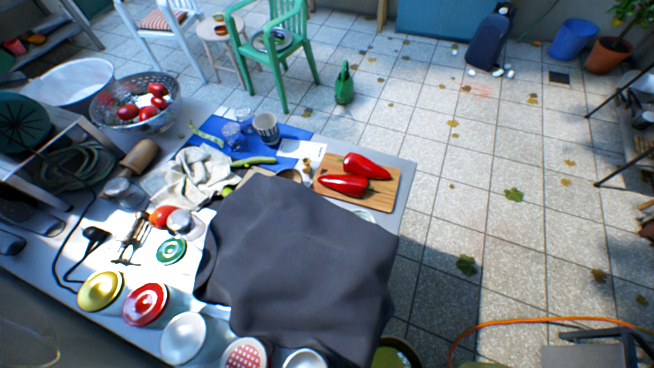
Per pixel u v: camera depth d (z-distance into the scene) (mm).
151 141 894
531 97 2105
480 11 2262
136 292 554
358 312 608
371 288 626
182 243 643
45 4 2581
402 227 1550
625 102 1731
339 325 594
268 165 888
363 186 762
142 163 867
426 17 2449
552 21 2371
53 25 2399
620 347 861
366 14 2915
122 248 724
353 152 830
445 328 1268
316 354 483
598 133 1886
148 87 980
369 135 1953
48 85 1049
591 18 2257
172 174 821
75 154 936
